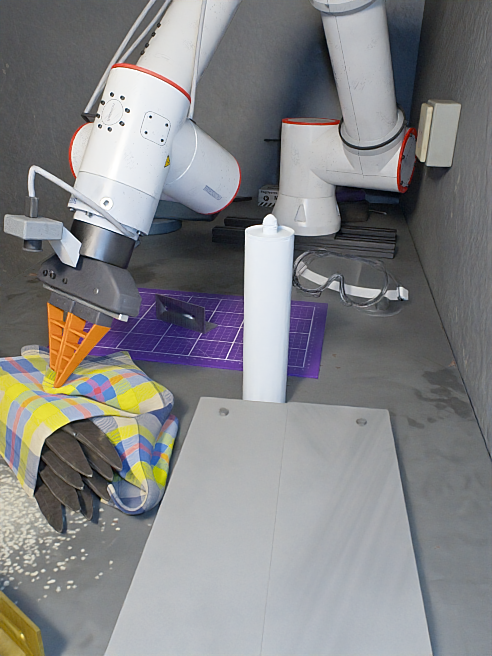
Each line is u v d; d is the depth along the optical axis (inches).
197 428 22.59
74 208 21.26
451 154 36.26
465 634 15.66
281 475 19.97
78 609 16.16
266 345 23.80
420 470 21.85
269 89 63.89
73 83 67.04
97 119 20.93
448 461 22.37
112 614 16.03
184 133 22.00
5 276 79.07
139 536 18.62
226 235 48.15
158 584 15.90
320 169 43.70
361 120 38.15
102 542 18.37
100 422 20.98
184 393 26.58
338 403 26.01
